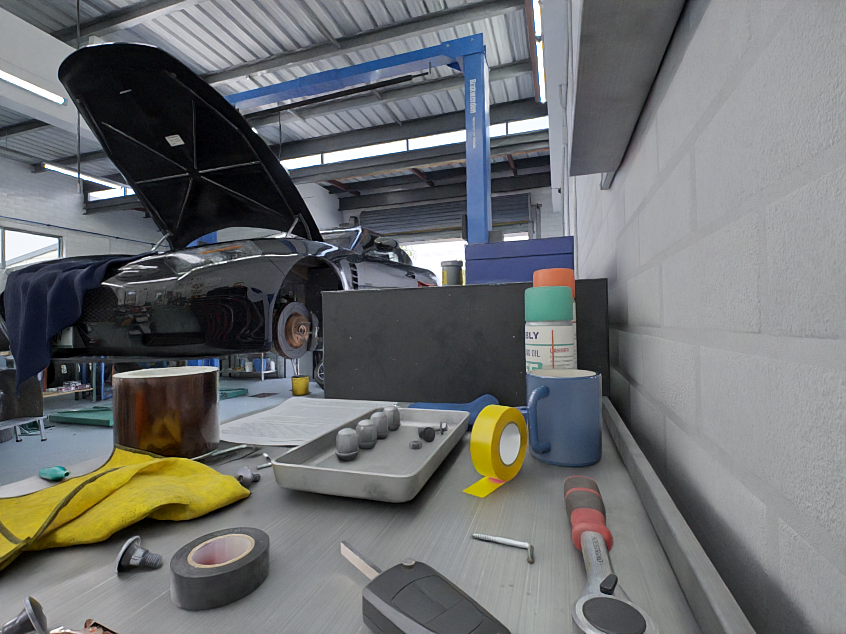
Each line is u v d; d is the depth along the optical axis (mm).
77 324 1914
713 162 300
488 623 186
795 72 195
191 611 222
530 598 227
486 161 3475
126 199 8222
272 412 713
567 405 423
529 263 779
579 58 413
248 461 463
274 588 240
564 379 424
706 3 309
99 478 330
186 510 322
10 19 3430
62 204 8179
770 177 221
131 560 258
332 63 4902
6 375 4213
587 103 499
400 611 195
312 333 2702
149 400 449
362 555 249
